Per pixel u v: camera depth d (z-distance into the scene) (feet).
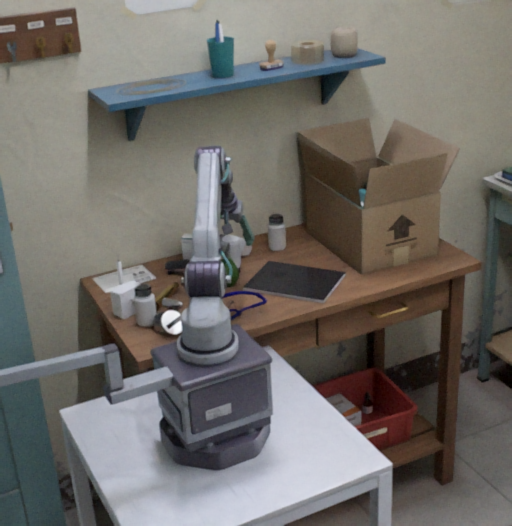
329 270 7.895
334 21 8.298
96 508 9.038
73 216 7.871
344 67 7.856
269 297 7.563
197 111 8.022
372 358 9.795
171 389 5.767
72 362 5.353
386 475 5.862
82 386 8.573
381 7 8.466
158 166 8.055
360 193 8.241
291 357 9.609
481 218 10.090
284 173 8.684
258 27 7.977
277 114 8.401
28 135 7.418
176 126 7.986
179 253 8.497
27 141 7.434
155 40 7.597
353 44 8.012
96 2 7.254
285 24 8.085
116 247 8.175
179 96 7.263
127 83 7.597
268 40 7.725
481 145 9.679
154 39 7.590
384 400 9.339
